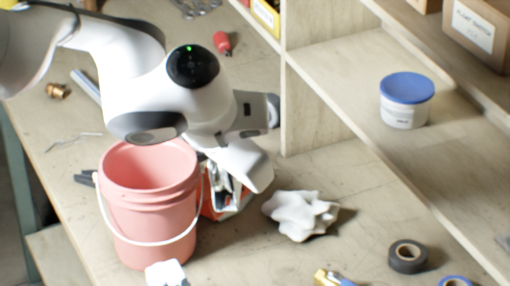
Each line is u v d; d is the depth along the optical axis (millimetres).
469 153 1764
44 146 2242
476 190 1684
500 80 1468
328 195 2092
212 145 1517
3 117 2830
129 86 1421
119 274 1917
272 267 1925
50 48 1303
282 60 2063
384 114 1830
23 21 1278
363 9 2069
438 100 1894
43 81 2451
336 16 2049
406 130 1821
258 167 1548
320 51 2039
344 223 2022
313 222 1959
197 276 1909
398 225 2014
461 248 1958
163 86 1392
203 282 1897
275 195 2029
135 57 1441
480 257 1565
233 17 2680
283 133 2162
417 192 1693
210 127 1473
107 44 1453
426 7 1613
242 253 1958
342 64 1999
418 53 2006
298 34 2032
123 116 1412
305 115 2153
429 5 1613
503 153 1762
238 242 1983
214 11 2708
